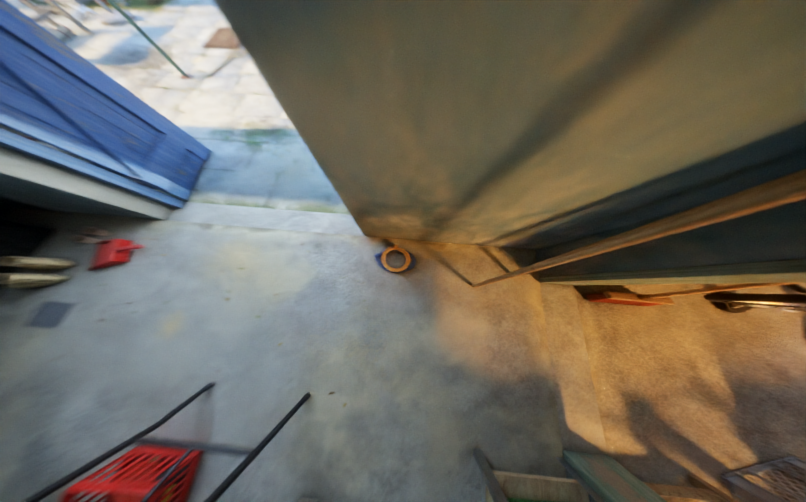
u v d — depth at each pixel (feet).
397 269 3.225
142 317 3.028
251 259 3.406
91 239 3.508
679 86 0.771
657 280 1.925
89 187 2.773
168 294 3.165
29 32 2.207
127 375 2.732
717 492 2.158
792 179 0.961
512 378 2.746
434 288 3.230
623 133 1.001
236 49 6.023
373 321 3.026
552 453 2.439
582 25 0.625
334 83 0.876
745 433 2.527
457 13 0.623
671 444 2.480
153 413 2.569
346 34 0.700
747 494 2.208
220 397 2.641
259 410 2.589
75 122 2.486
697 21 0.595
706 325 3.033
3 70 2.063
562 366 2.807
